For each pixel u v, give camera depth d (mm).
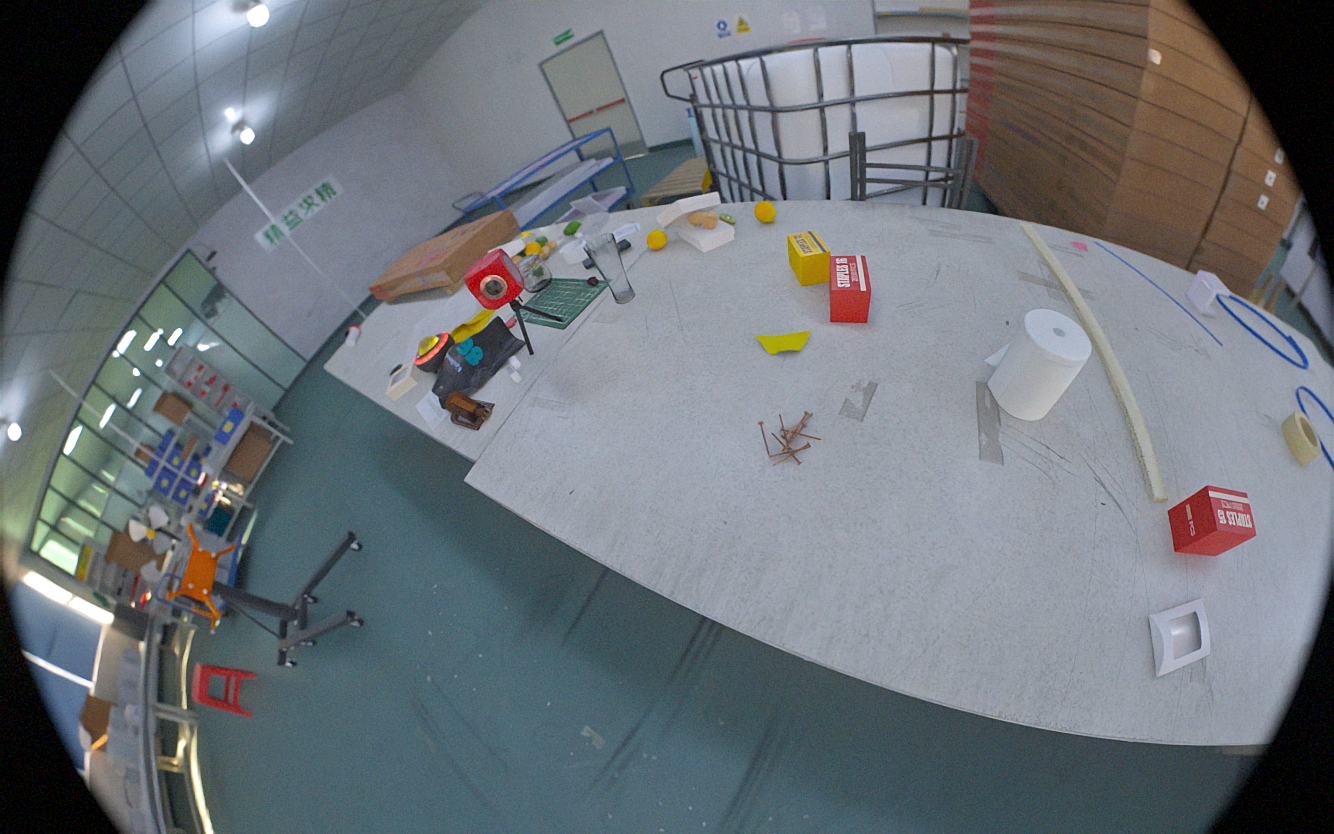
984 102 1291
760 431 526
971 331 497
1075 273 475
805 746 733
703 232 889
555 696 1005
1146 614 185
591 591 1196
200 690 934
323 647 1393
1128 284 404
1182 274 337
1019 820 370
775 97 960
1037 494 331
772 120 1040
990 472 372
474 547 1472
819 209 872
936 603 320
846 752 688
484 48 3844
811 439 491
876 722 708
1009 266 546
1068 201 874
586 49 3655
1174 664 126
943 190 1219
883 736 679
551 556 1328
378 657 1268
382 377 1204
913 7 1684
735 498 478
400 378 1037
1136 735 119
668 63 3561
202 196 2151
